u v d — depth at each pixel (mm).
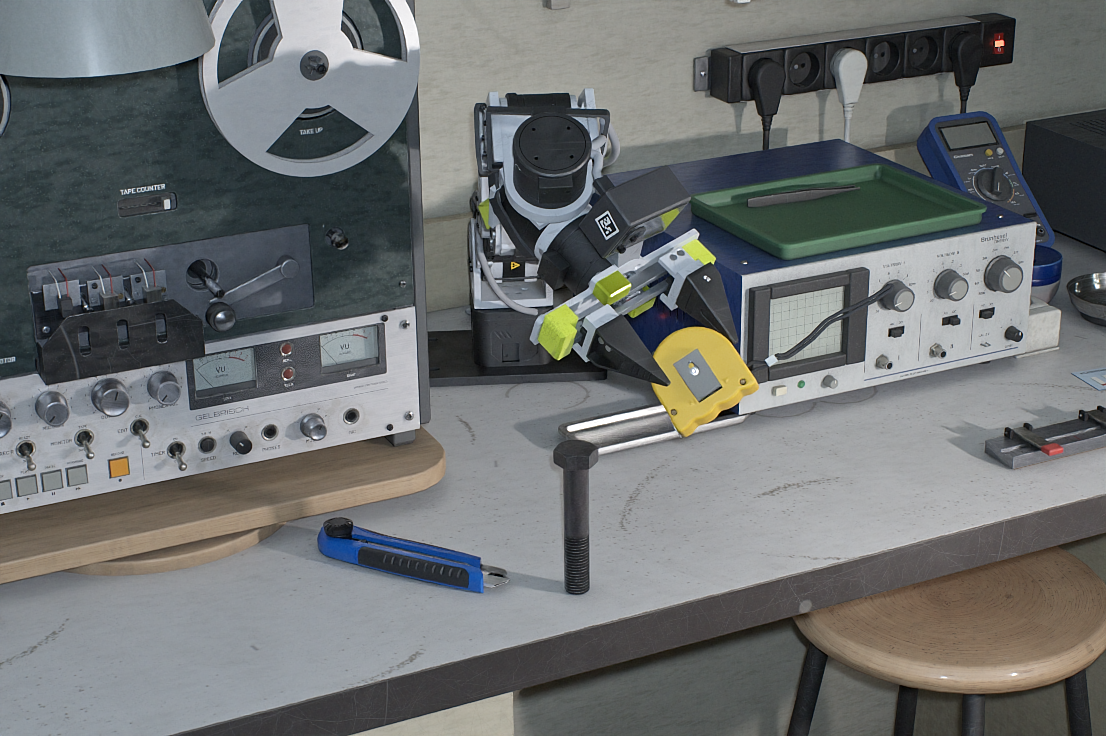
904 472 1721
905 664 1890
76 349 1495
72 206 1492
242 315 1612
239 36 1505
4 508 1549
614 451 1764
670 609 1505
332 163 1556
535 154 1407
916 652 1904
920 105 2329
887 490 1688
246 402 1611
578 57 2104
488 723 1498
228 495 1618
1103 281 2106
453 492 1695
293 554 1593
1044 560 2078
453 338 2009
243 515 1591
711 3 2155
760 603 1544
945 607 1992
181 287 1580
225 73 1510
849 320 1813
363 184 1593
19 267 1490
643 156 2182
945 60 2269
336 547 1576
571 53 2099
